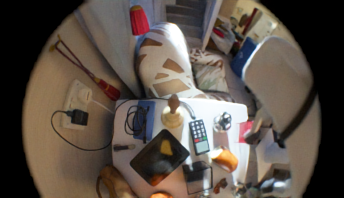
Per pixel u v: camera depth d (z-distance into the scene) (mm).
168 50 295
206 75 754
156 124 300
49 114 61
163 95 447
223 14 626
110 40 139
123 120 300
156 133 296
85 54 137
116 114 304
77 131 180
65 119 111
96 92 266
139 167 250
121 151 283
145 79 366
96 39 104
